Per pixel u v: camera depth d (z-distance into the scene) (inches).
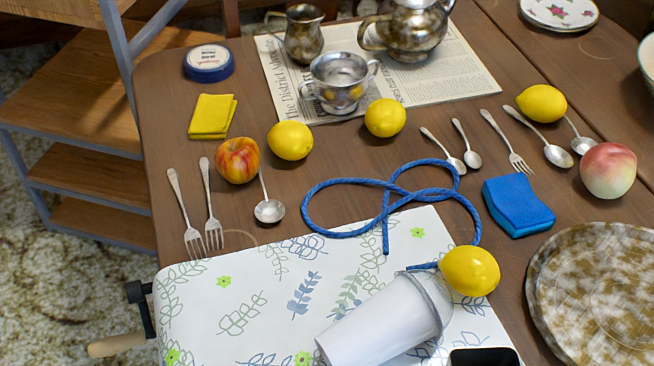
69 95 62.03
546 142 39.14
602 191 35.15
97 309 66.15
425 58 45.77
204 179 37.46
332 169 38.40
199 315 30.96
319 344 29.04
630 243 33.87
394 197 36.69
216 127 40.26
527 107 40.10
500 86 44.09
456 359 26.53
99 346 39.21
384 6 43.92
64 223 71.53
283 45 45.60
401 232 34.77
